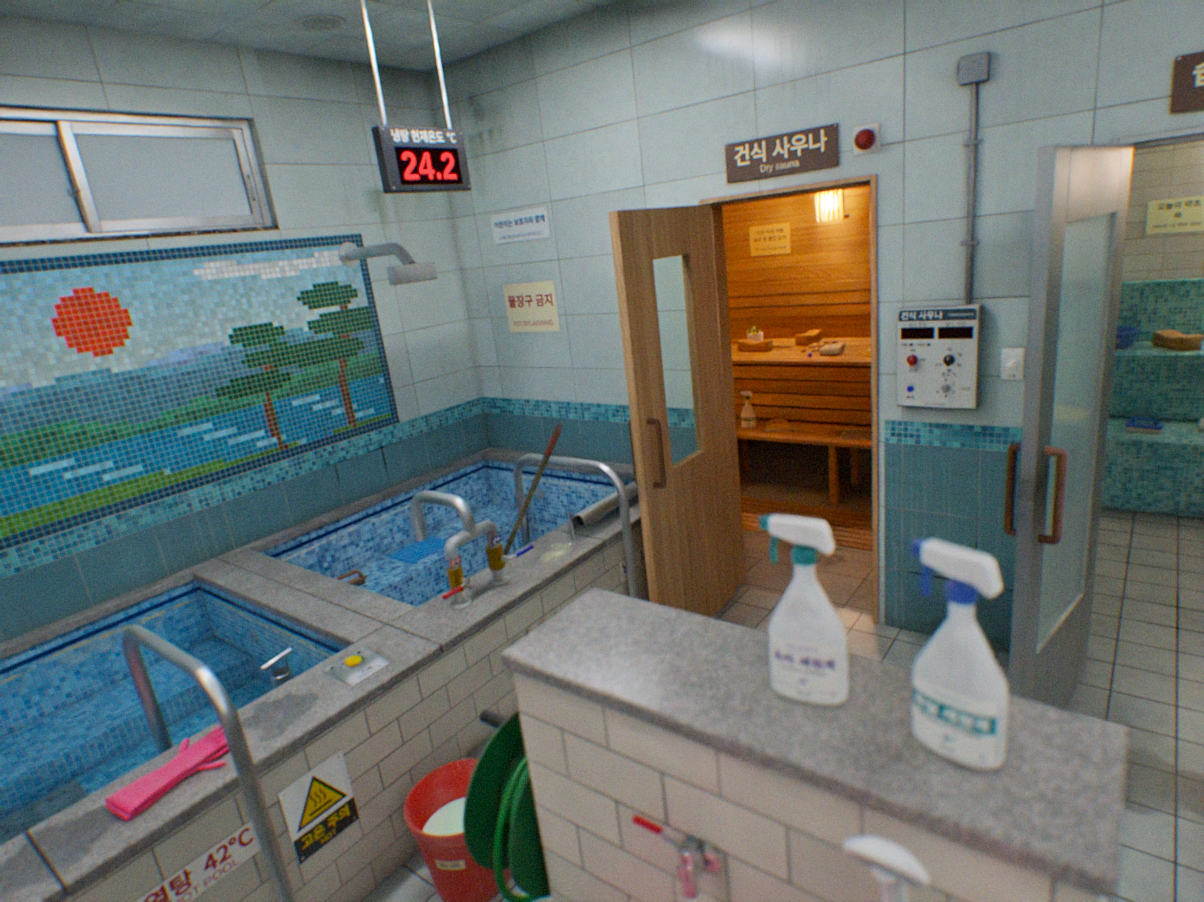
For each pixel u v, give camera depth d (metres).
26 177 2.774
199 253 3.178
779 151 2.981
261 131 3.350
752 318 6.195
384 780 2.245
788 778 0.926
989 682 0.816
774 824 0.965
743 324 6.264
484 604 2.589
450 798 2.324
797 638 0.976
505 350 4.333
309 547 3.662
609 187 3.548
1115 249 2.297
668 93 3.215
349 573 3.626
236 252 3.304
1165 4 2.167
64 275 2.797
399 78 3.910
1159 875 1.995
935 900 0.845
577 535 3.102
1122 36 2.247
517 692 1.241
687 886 1.035
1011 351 2.682
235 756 1.644
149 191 3.073
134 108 2.938
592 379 3.983
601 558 3.051
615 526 3.150
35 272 2.725
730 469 3.664
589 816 1.220
